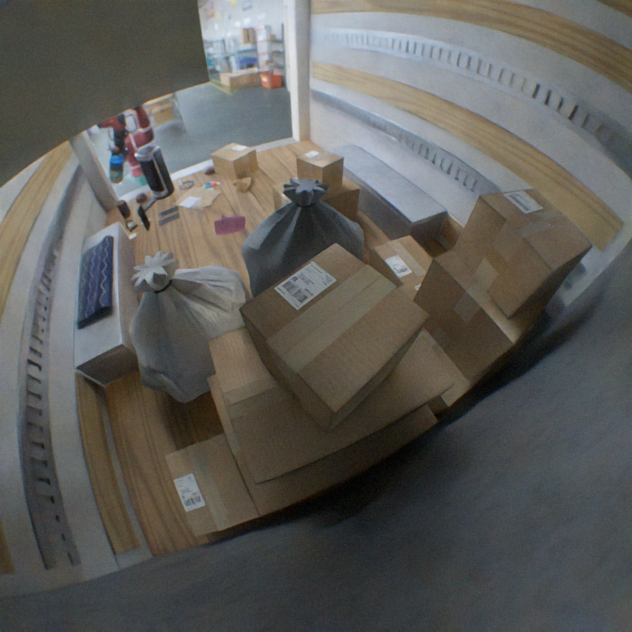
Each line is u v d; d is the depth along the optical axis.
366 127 1.397
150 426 0.853
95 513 0.487
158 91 0.343
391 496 0.326
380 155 1.443
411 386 0.418
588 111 0.381
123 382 0.941
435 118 0.959
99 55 0.223
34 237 0.680
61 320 0.771
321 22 1.118
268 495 0.499
